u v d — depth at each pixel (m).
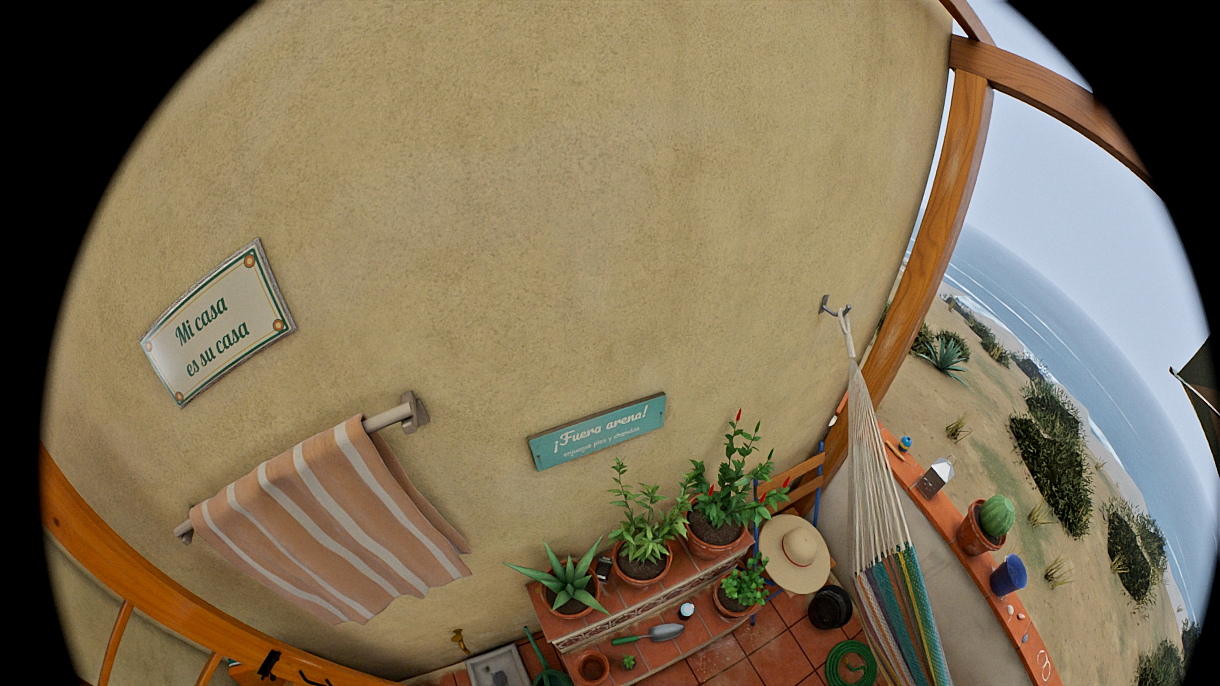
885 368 1.115
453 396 0.612
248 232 0.222
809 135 0.473
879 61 0.318
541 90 0.300
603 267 0.566
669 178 0.480
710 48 0.301
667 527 0.992
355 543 0.592
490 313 0.534
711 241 0.609
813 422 1.433
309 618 0.821
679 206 0.528
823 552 1.584
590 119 0.360
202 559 0.451
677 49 0.296
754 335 0.866
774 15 0.246
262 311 0.304
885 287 0.961
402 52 0.173
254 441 0.421
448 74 0.230
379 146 0.262
